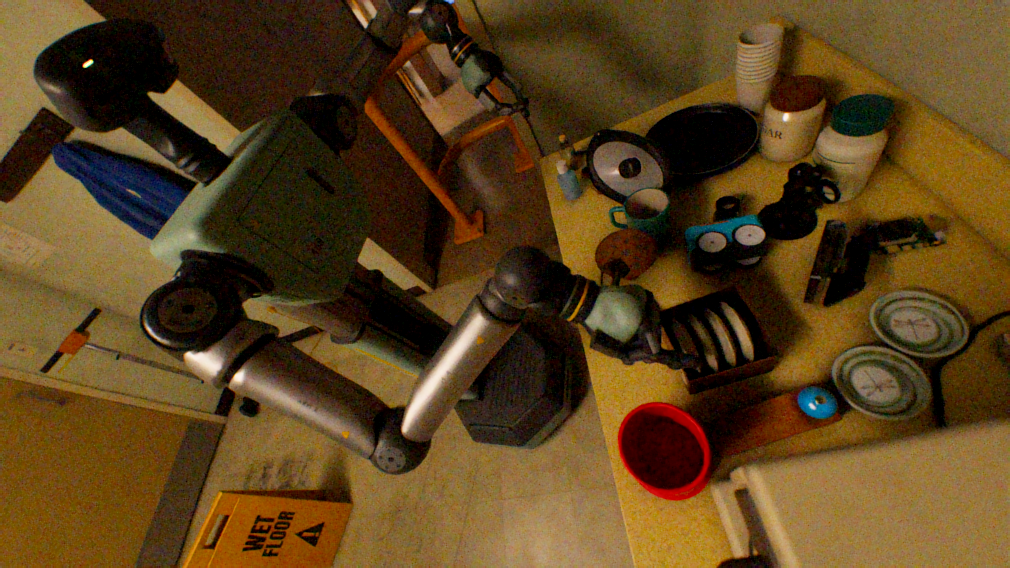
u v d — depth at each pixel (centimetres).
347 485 176.0
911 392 39.7
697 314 55.2
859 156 47.6
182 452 221.0
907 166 52.6
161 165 134.0
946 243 46.2
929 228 46.8
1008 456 15.5
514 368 139.7
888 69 51.9
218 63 128.3
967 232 45.7
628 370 57.3
